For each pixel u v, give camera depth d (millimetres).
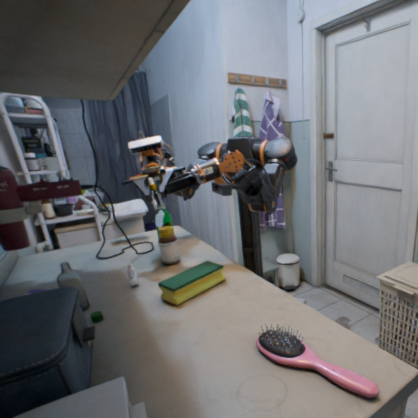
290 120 2384
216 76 2033
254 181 889
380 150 1907
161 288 632
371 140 1941
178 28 2411
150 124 3487
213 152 1114
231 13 1855
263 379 424
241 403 380
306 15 1969
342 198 2276
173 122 2969
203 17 2012
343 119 2078
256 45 2033
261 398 389
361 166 2045
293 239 2738
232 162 797
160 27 340
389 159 1871
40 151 1393
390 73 1703
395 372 432
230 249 2428
